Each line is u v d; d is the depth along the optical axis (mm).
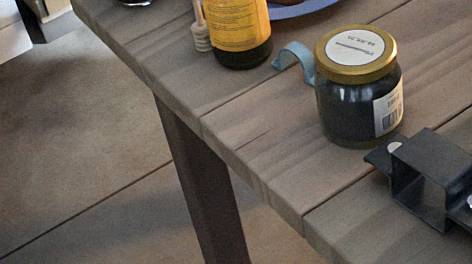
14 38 2141
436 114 656
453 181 531
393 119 628
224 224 1122
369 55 601
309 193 616
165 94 760
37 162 1847
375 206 595
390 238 570
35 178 1807
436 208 579
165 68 770
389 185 608
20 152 1886
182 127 985
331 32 632
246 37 717
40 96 2040
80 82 2053
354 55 604
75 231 1661
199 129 720
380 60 595
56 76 2093
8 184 1808
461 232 561
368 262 557
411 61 713
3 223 1715
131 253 1589
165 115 997
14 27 2125
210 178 1059
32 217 1714
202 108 715
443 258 547
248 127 685
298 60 704
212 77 746
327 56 609
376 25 762
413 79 694
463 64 698
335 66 599
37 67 2142
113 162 1801
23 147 1898
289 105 697
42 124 1951
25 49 2179
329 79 606
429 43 728
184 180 1077
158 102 996
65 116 1958
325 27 774
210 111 714
